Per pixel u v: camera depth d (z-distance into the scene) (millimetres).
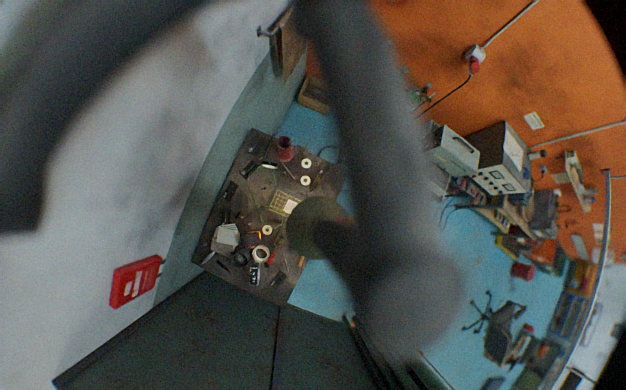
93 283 447
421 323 141
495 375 2071
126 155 458
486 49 696
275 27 748
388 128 155
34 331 190
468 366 2091
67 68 66
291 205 1301
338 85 172
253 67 923
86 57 73
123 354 549
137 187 558
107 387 359
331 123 202
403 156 152
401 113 151
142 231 668
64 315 316
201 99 682
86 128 294
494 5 403
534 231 1261
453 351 2104
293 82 1789
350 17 155
